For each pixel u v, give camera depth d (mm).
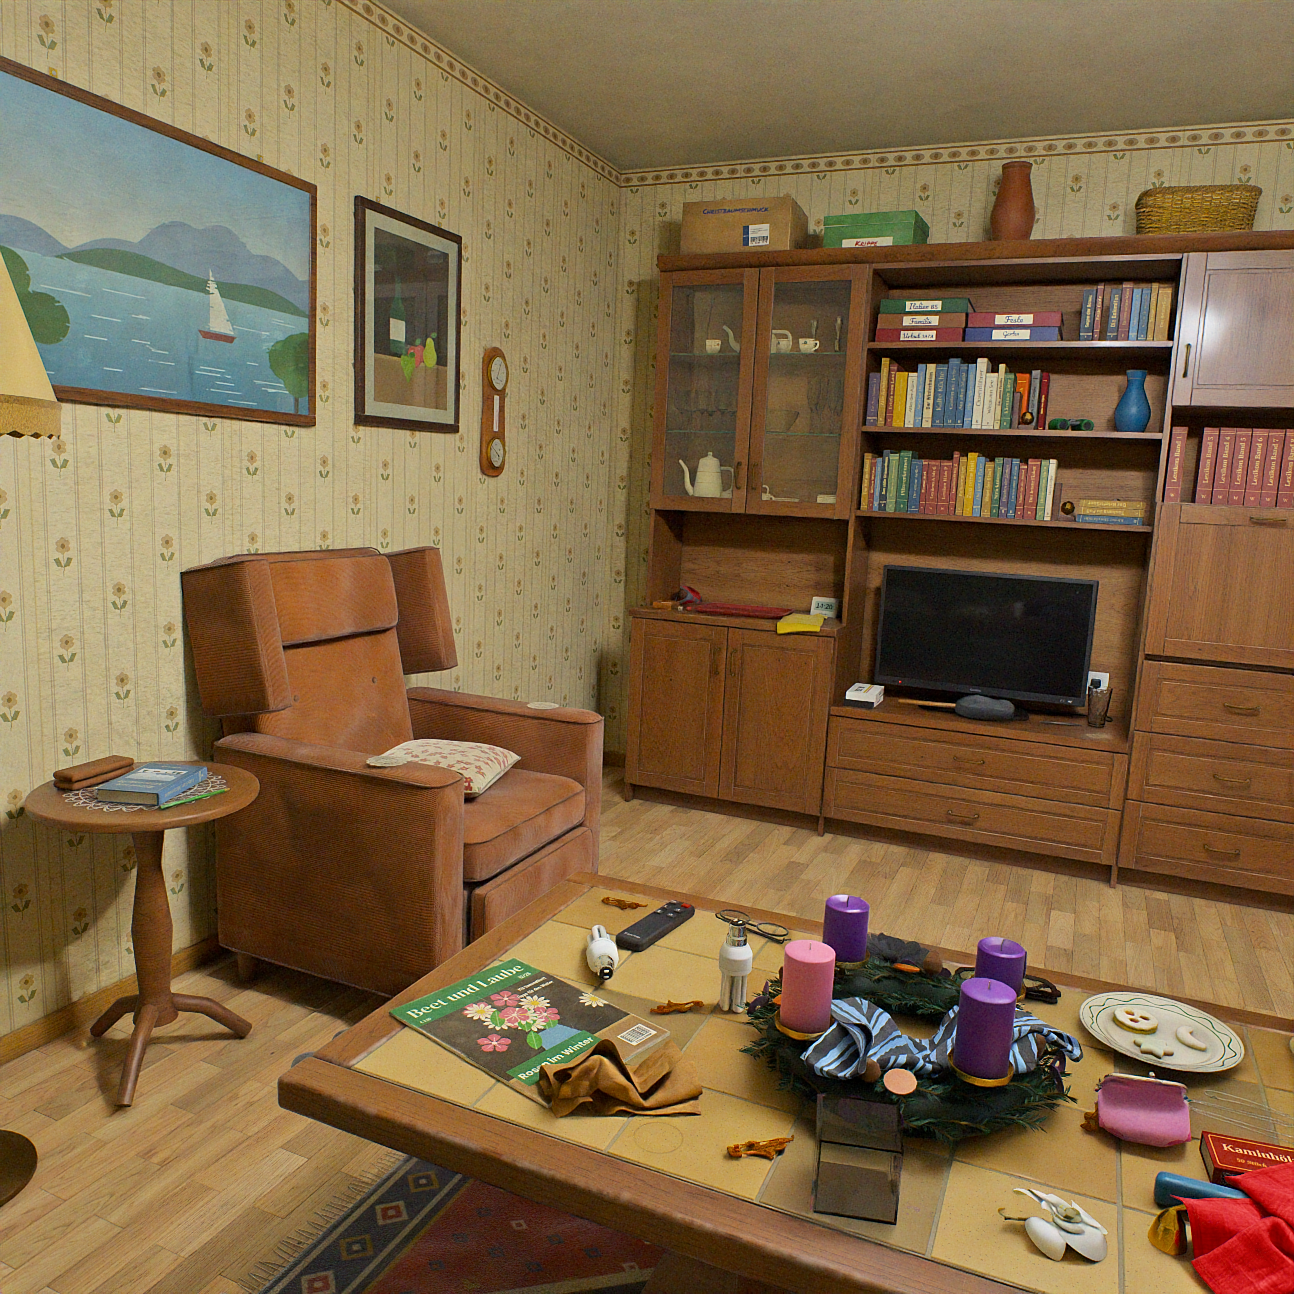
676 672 3880
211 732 2521
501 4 2770
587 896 1647
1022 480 3462
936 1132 1015
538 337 3754
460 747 2656
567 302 3923
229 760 2362
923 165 3739
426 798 2146
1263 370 3091
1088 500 3392
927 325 3509
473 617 3554
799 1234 910
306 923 2325
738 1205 944
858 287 3546
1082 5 2607
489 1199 1759
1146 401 3370
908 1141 1051
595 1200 958
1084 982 1422
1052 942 2924
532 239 3643
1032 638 3563
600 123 3667
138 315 2185
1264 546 3048
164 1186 1752
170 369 2277
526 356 3692
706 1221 921
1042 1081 1113
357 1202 1737
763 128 3639
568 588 4181
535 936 1492
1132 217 3488
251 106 2421
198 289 2322
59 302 2015
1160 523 3150
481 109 3275
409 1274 1581
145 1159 1820
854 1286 861
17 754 2053
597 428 4267
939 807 3541
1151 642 3203
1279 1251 848
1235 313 3102
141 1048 1998
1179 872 3254
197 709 2473
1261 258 3054
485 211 3359
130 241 2147
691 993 1344
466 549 3470
